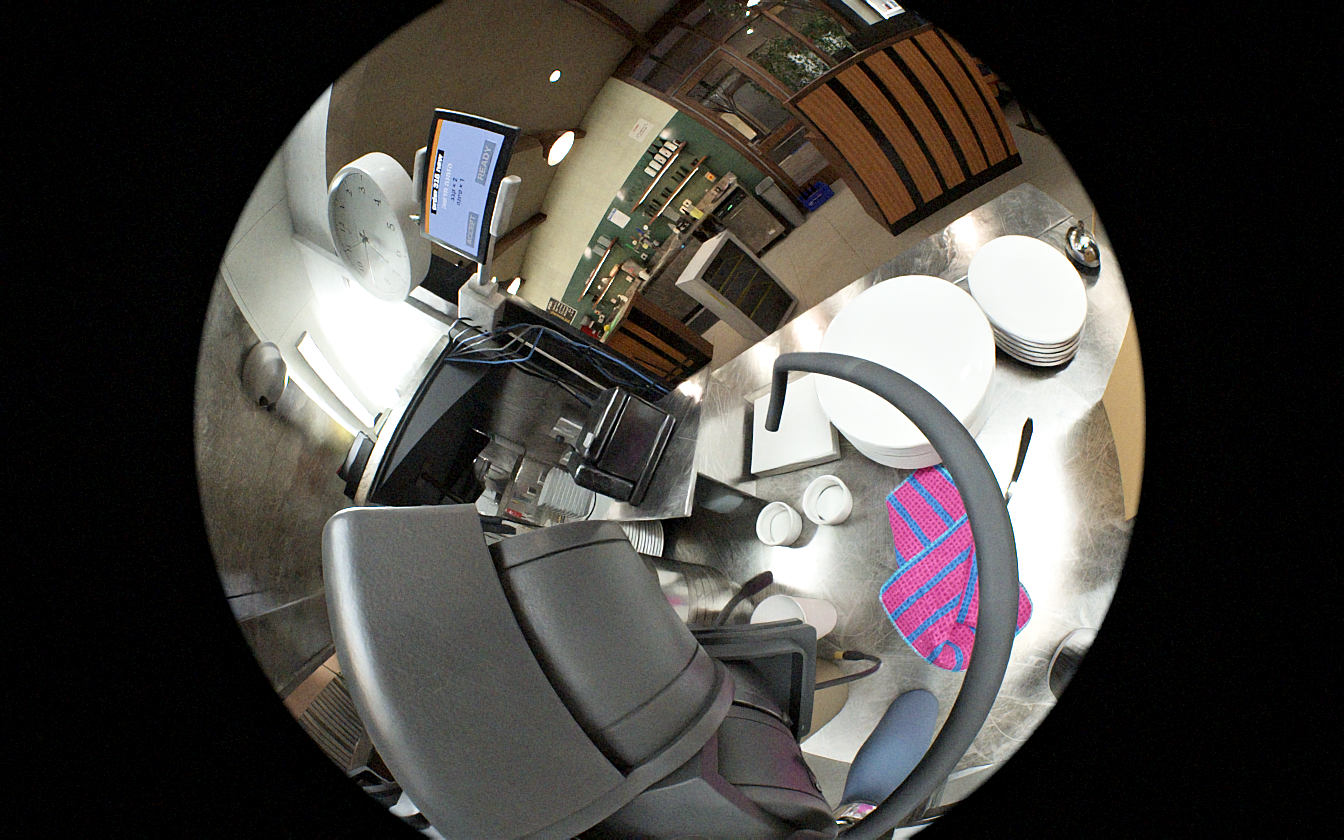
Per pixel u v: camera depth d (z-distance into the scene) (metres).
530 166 1.913
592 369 0.697
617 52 0.934
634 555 0.056
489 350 0.578
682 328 2.746
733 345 2.609
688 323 4.007
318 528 0.351
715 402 0.510
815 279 1.903
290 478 0.219
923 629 0.147
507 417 1.063
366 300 0.490
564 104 1.343
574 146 2.209
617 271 3.854
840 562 0.300
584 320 5.085
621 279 4.154
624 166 2.489
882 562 0.249
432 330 0.618
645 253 3.656
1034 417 0.115
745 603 0.353
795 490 0.425
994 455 0.163
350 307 0.511
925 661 0.128
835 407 0.318
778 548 0.399
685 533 0.615
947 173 0.589
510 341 0.611
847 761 0.097
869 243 1.457
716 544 0.519
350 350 0.801
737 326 2.228
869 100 0.478
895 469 0.289
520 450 1.419
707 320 3.409
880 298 0.303
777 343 0.630
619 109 1.761
